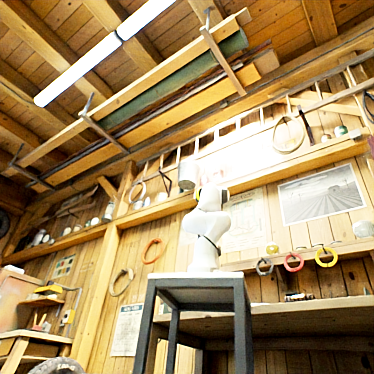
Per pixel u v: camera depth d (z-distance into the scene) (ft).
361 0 9.286
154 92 10.131
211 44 8.417
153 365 5.334
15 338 8.615
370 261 5.907
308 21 9.350
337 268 6.199
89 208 13.661
